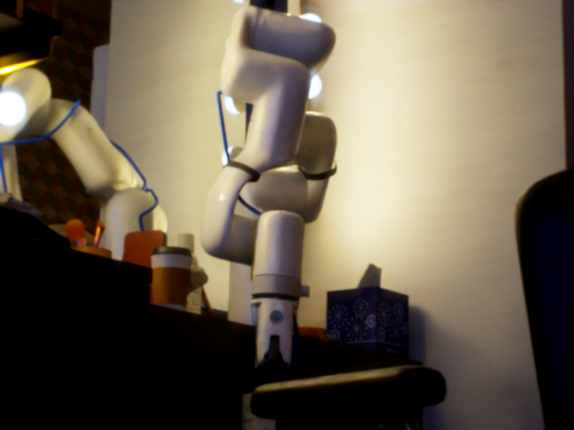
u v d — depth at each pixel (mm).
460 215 2712
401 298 2715
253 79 2320
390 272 2786
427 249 2743
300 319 2902
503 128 2690
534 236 1575
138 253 2376
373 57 2917
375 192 2847
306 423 1728
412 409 2649
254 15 2408
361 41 2944
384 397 1593
